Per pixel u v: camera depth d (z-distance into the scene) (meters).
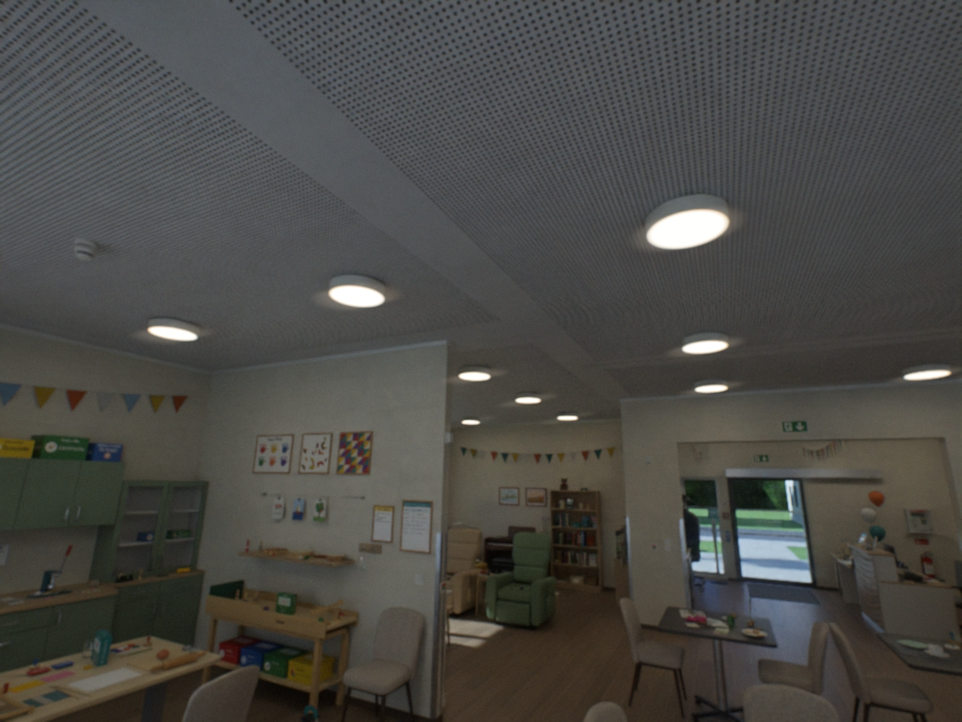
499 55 1.557
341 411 5.080
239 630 4.942
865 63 1.558
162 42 1.536
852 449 9.914
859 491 9.712
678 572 6.683
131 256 3.033
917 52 1.515
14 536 4.392
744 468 10.716
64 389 4.829
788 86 1.652
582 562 9.273
